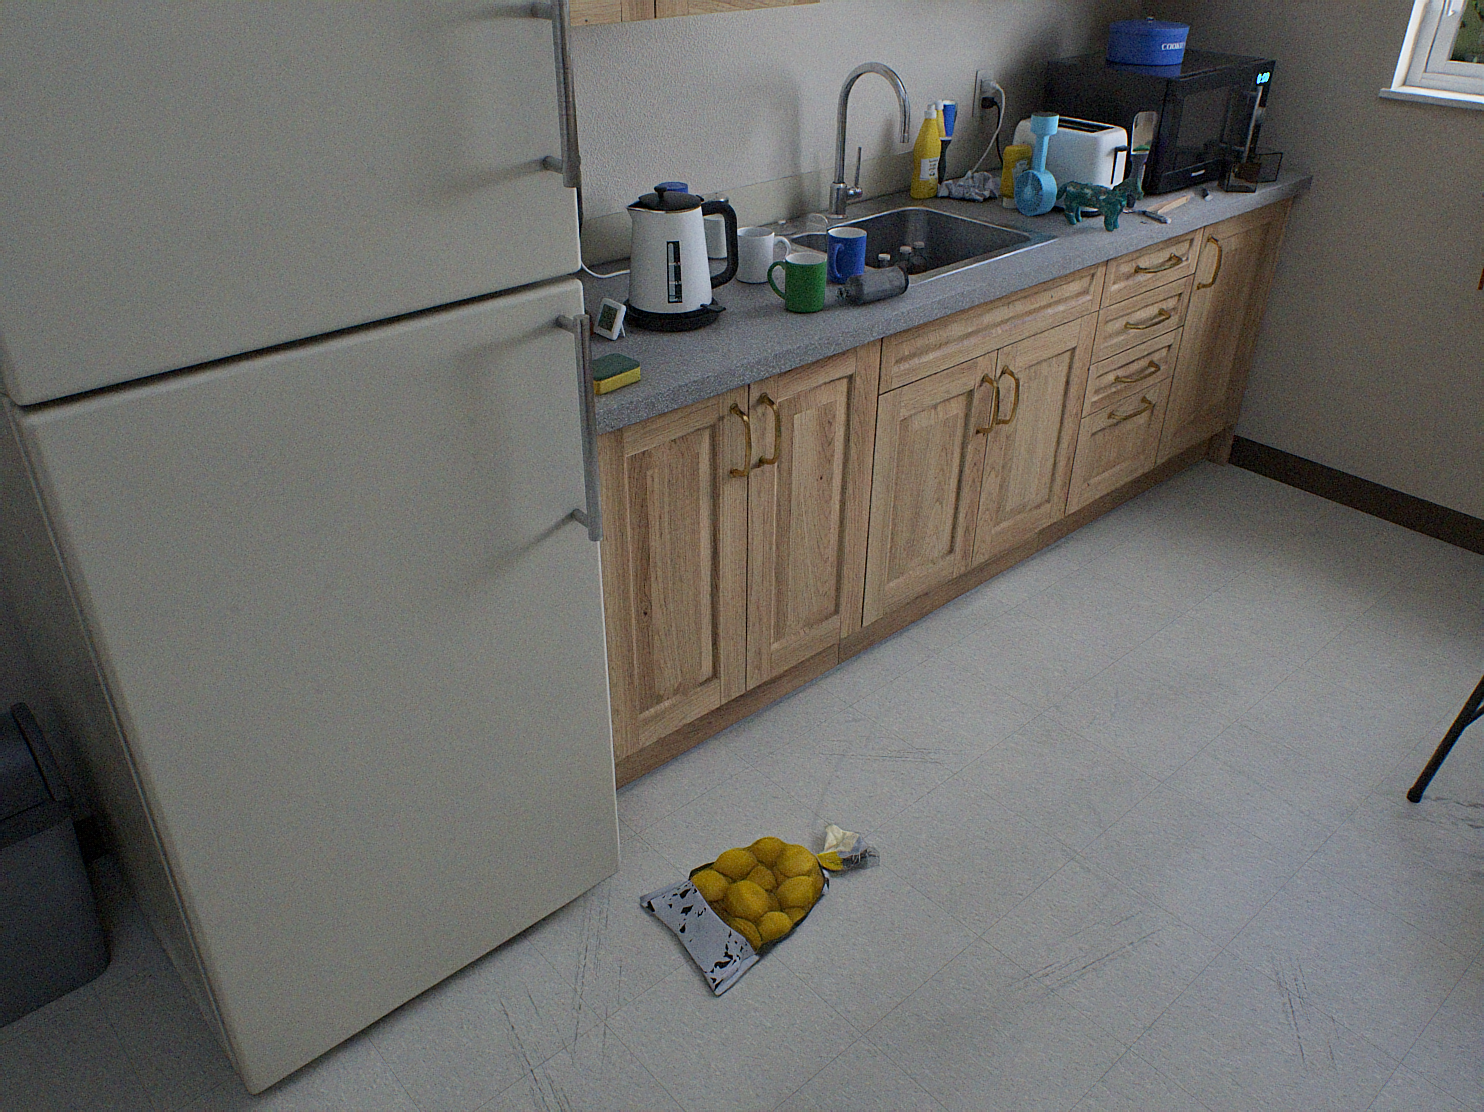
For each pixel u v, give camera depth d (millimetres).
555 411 1638
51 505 1240
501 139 1420
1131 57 3018
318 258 1325
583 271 2441
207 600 1397
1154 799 2393
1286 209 3283
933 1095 1819
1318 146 3199
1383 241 3158
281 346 1360
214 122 1197
